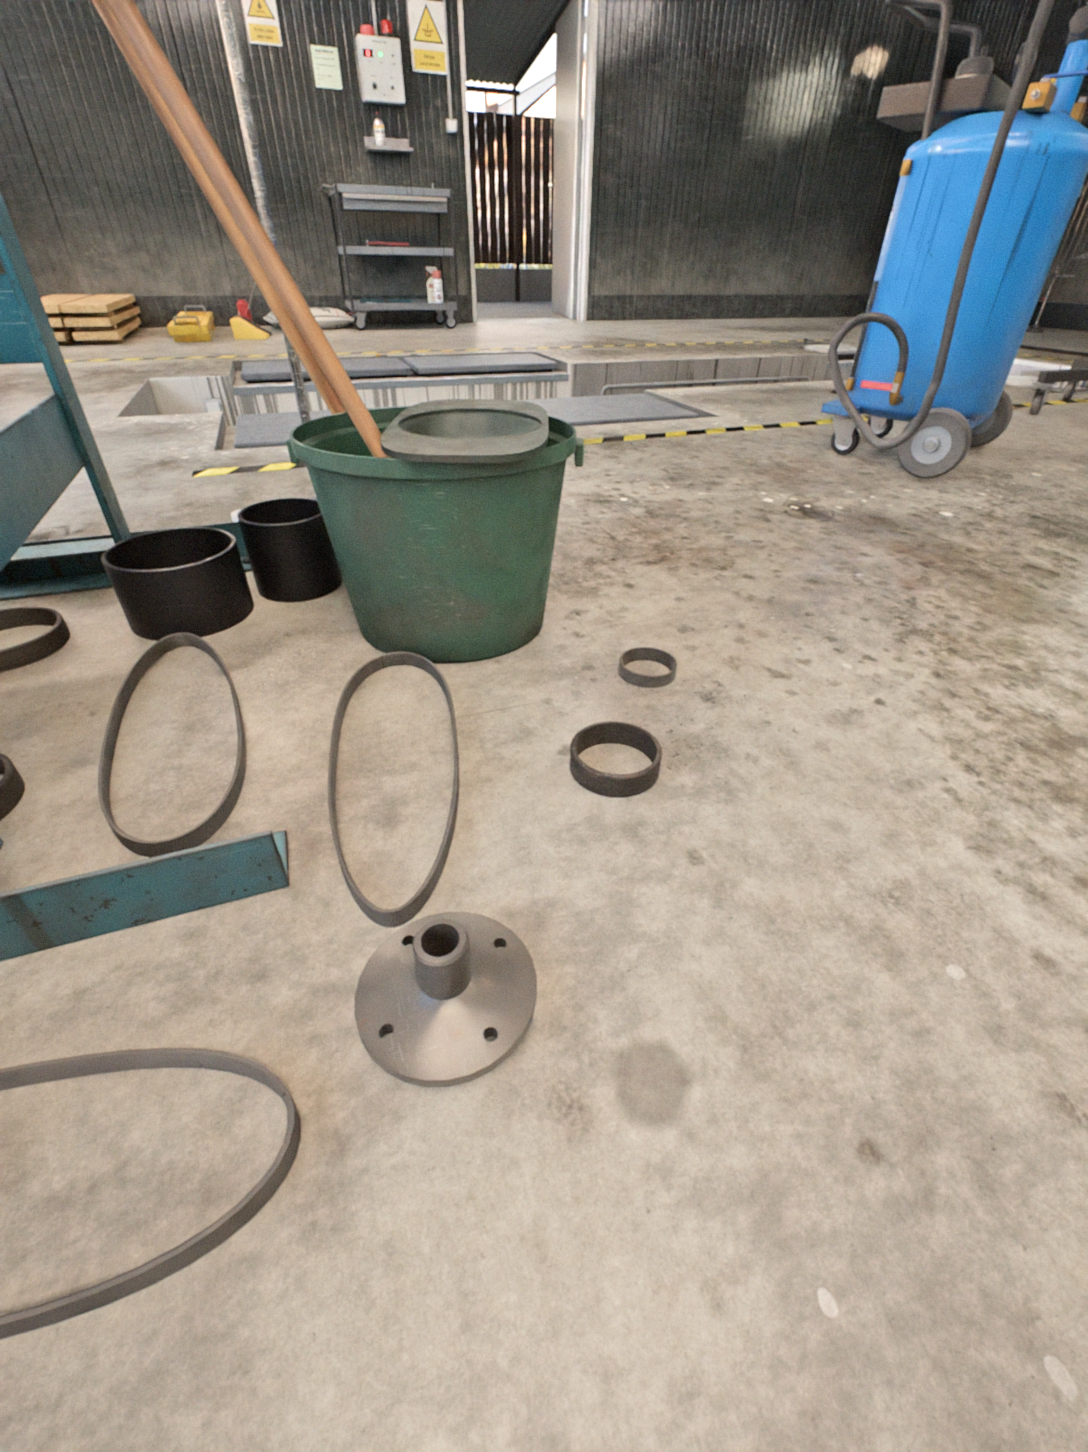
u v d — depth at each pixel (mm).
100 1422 313
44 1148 408
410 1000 462
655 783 697
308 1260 364
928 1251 371
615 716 801
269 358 3479
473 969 476
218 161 674
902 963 524
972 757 744
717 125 5343
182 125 656
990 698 846
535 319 5911
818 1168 405
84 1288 353
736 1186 396
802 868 605
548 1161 406
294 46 4250
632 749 748
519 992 473
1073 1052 467
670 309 6031
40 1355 332
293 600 1048
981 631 1000
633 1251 370
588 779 678
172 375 2957
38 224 4289
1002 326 1581
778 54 5219
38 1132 415
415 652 888
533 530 820
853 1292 356
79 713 791
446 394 3353
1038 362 3820
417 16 4364
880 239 6368
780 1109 433
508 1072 450
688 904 569
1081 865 612
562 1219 381
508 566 826
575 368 3510
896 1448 309
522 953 501
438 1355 334
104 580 1097
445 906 564
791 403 2586
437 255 4680
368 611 876
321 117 4483
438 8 4378
